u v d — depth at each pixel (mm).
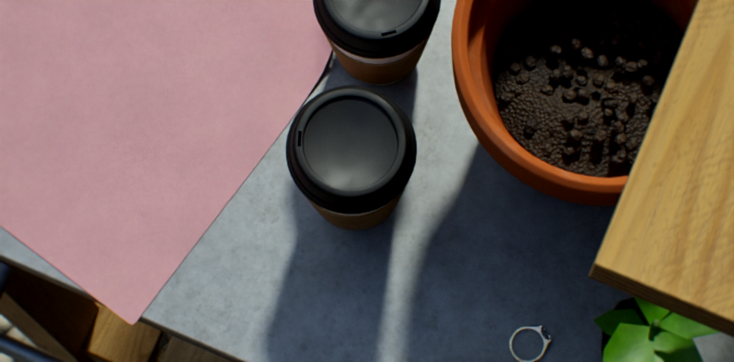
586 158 1040
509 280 1095
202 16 1133
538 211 1104
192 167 1112
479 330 1088
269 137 1115
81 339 1724
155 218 1106
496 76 1047
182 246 1102
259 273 1098
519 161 965
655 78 1045
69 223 1106
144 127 1118
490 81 1042
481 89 1007
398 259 1099
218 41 1129
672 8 1051
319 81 1123
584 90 1036
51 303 1570
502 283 1094
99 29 1132
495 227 1102
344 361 1086
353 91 1010
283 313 1093
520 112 1041
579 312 1090
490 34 1032
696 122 577
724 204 571
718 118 577
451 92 1120
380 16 1020
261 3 1134
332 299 1094
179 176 1111
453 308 1092
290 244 1101
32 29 1133
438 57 1125
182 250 1101
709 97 578
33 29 1133
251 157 1113
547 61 1048
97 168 1113
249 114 1119
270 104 1120
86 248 1102
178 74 1125
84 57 1128
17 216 1107
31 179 1112
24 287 1470
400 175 1004
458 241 1100
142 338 1738
